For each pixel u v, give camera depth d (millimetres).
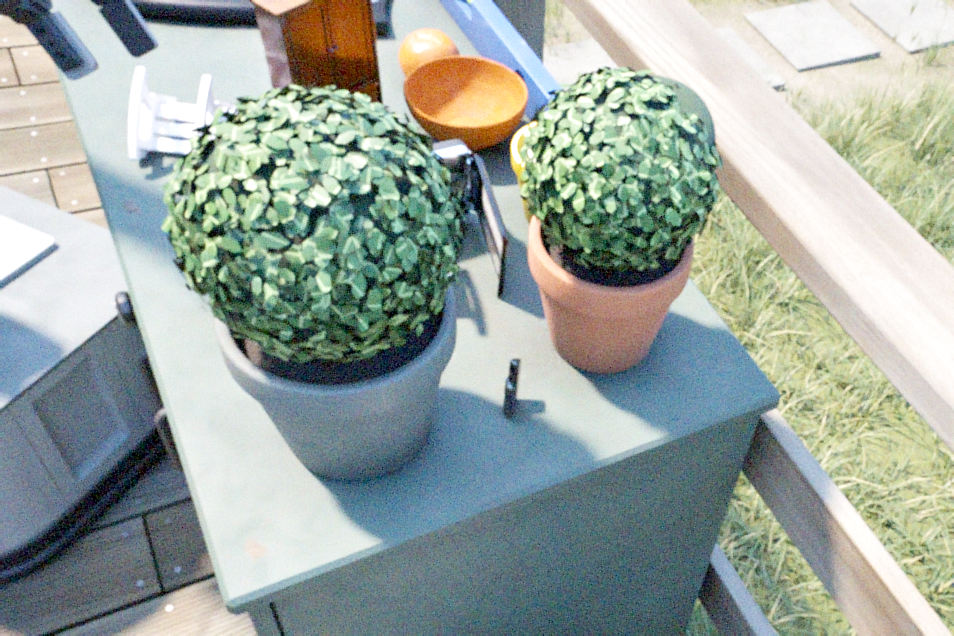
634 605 1006
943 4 3997
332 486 684
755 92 797
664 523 893
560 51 3358
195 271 516
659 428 756
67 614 1356
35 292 1336
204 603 1389
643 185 623
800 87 3337
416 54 973
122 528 1449
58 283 1351
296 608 683
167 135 890
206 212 516
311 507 671
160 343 748
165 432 1006
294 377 601
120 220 829
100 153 880
